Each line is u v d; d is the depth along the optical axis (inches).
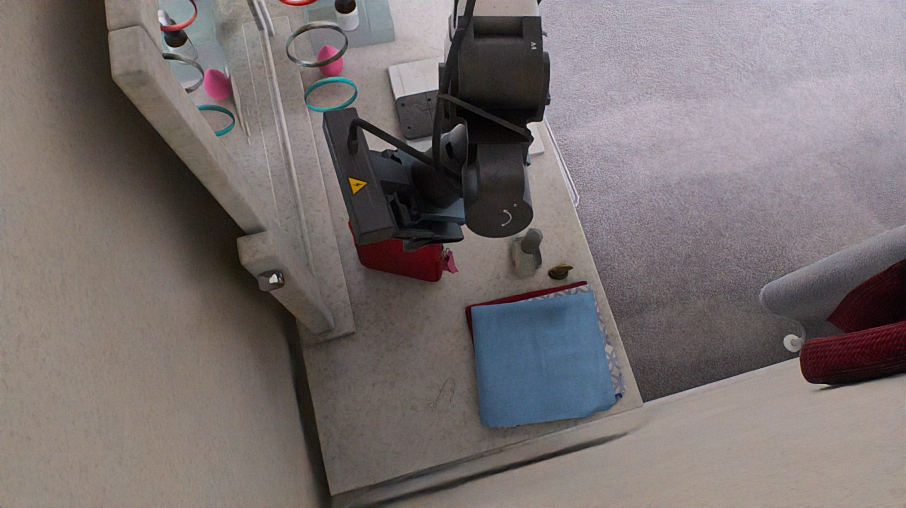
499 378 31.04
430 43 38.20
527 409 30.66
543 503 16.04
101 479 11.24
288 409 28.80
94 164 14.21
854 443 11.88
